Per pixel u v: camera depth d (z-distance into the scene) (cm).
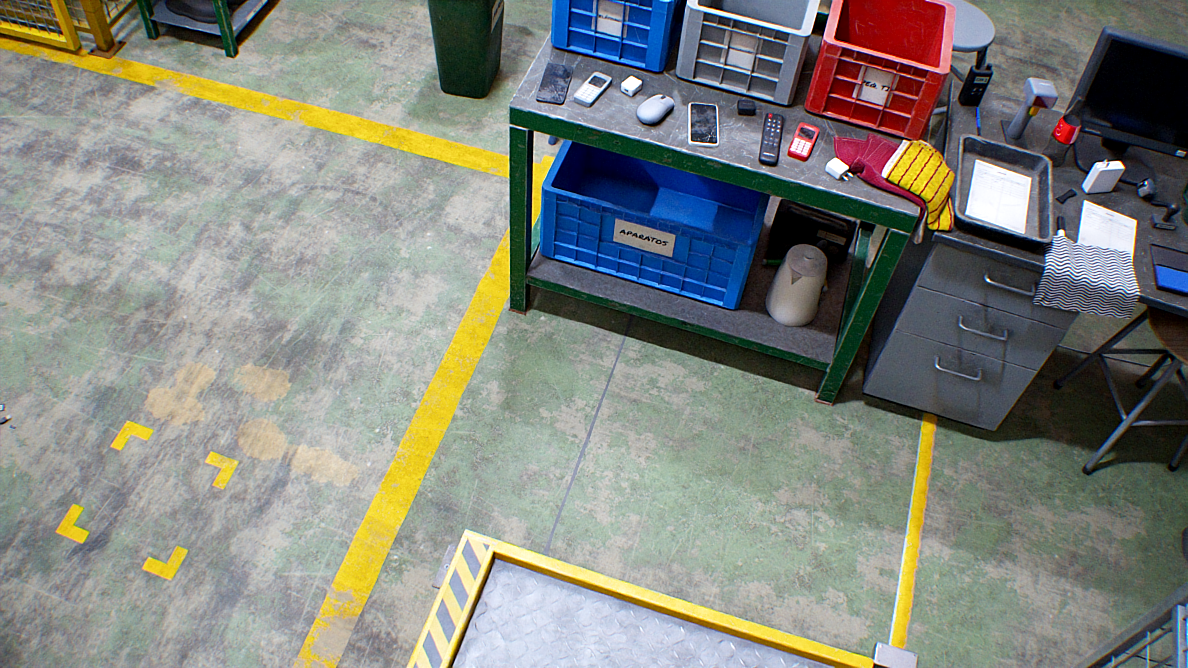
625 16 235.5
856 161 224.5
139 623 235.7
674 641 236.7
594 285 283.4
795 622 245.5
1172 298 215.9
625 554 254.6
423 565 249.9
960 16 329.5
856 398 286.9
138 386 276.7
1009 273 227.9
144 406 272.9
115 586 240.9
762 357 294.0
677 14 254.8
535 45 376.2
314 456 266.7
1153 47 216.4
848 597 250.1
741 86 240.7
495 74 362.2
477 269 308.5
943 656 241.3
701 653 235.2
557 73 242.0
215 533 251.5
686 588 249.8
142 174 326.6
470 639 234.4
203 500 256.9
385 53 369.5
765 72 235.2
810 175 226.5
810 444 276.9
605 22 238.7
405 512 258.4
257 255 307.7
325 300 298.4
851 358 266.4
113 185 323.0
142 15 361.3
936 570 255.4
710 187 298.9
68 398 272.9
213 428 270.0
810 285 265.2
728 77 239.9
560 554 253.7
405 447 269.9
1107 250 223.4
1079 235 225.9
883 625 245.8
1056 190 234.7
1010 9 412.1
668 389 285.6
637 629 238.1
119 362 281.2
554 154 340.7
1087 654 242.4
